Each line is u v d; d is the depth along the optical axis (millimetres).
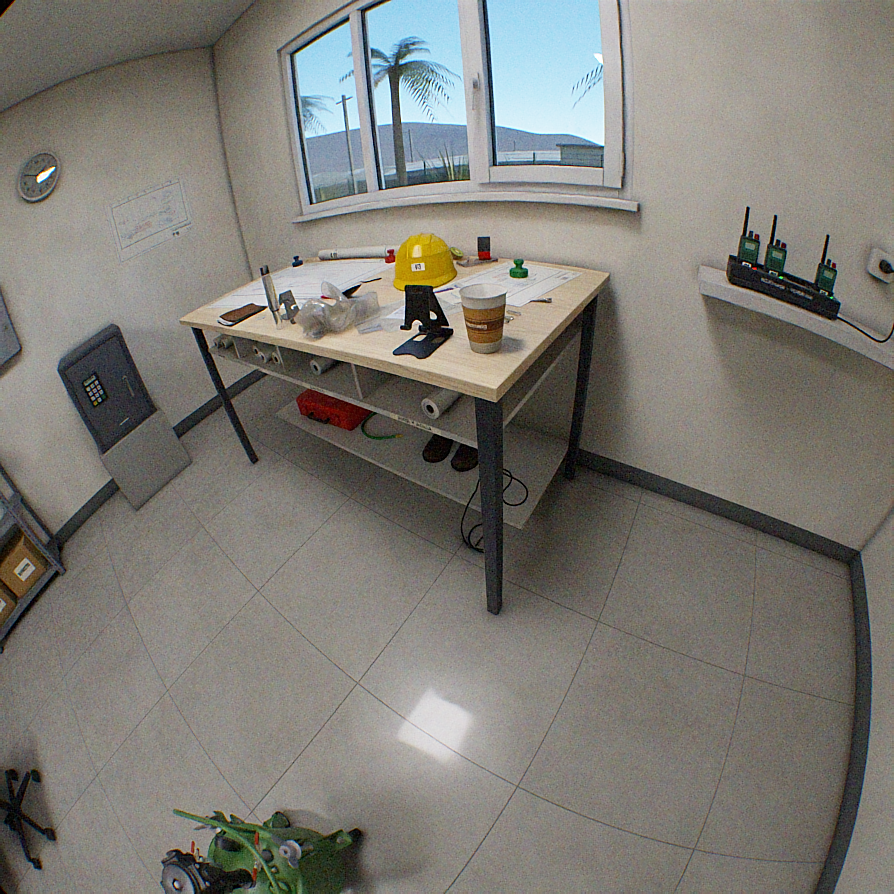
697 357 1127
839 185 506
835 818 362
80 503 1523
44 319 1049
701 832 548
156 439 1687
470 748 871
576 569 1314
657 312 1125
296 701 969
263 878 332
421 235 1037
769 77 441
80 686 799
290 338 843
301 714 937
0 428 900
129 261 1455
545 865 579
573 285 995
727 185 743
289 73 1163
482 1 686
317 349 794
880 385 709
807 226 653
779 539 1262
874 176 401
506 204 1179
